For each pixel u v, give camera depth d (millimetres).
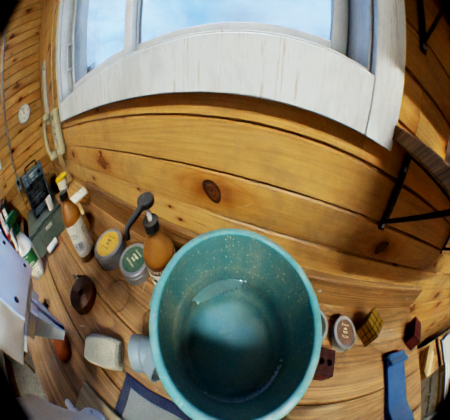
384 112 140
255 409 115
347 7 144
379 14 73
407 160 148
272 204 303
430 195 135
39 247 531
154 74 237
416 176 150
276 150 255
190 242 253
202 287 294
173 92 246
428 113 88
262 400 136
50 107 482
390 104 129
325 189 252
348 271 309
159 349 135
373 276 287
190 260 253
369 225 242
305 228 301
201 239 261
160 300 180
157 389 200
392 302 269
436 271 159
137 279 351
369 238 253
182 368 172
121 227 503
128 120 323
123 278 367
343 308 334
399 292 244
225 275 312
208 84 223
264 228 341
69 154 558
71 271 319
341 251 297
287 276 244
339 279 309
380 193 207
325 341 280
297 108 214
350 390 170
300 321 200
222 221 364
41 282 226
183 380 142
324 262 322
